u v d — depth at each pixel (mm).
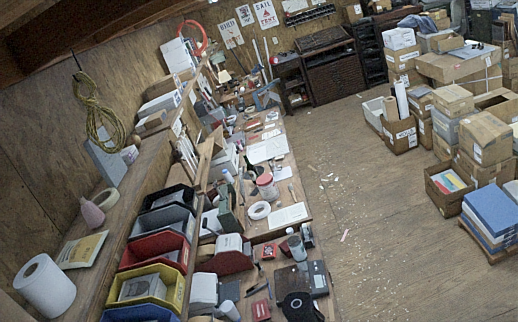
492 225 1794
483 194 2039
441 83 3156
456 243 2159
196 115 2871
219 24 5077
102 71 1426
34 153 847
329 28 5096
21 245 692
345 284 2283
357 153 3691
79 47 1196
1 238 638
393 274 2186
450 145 2688
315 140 4310
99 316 883
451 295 1837
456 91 2596
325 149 4024
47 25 766
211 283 1420
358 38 4703
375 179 3180
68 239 841
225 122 2845
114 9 772
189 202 1504
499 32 3227
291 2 4965
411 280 2078
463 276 1909
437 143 2941
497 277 1776
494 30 3306
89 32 793
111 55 1563
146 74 1989
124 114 1542
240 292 1473
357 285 2234
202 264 1555
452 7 3874
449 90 2656
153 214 1336
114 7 769
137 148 1281
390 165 3274
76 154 1068
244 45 5274
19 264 665
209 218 1922
